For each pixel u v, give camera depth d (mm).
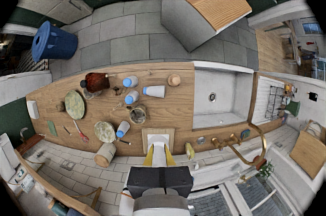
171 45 1268
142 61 1319
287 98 541
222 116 798
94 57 1244
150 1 1019
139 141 629
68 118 565
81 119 571
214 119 756
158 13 1102
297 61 784
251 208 241
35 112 485
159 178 126
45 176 260
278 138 552
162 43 1255
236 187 454
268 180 364
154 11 1087
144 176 129
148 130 588
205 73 775
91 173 458
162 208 73
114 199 327
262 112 608
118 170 527
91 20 1028
